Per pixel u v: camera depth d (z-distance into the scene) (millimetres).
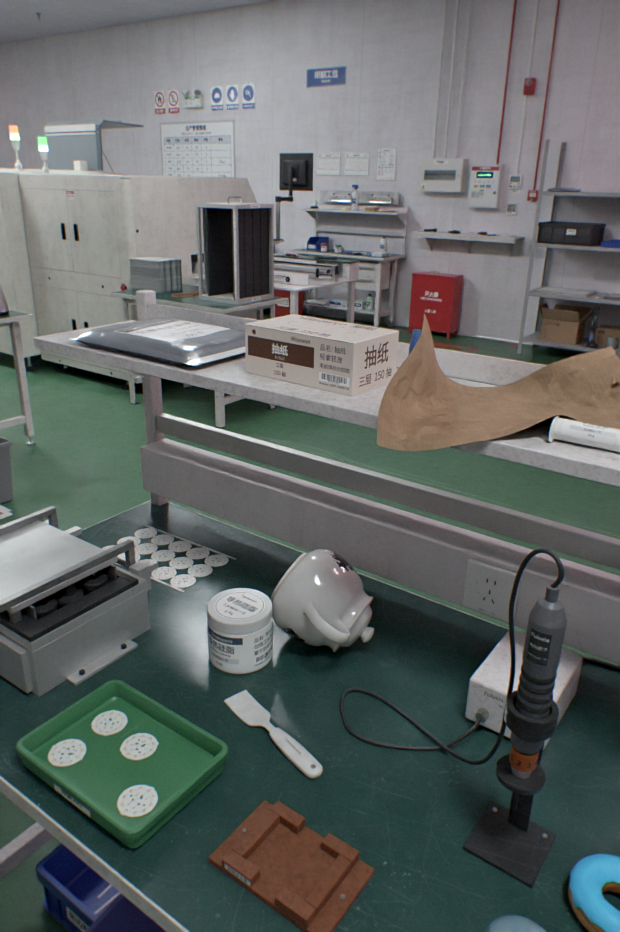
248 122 8056
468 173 6759
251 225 4212
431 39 6592
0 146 10839
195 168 8706
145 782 863
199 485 1435
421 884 754
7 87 10334
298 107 7622
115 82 9065
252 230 4229
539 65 6122
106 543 1444
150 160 9109
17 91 10231
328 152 7571
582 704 1020
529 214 6541
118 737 932
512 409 925
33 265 5366
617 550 1013
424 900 737
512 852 786
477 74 6444
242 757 915
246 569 1357
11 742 932
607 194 5694
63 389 5173
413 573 1179
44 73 9788
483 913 725
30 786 866
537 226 6082
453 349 6649
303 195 7914
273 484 1338
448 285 6938
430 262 7258
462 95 6529
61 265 5167
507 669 973
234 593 1109
